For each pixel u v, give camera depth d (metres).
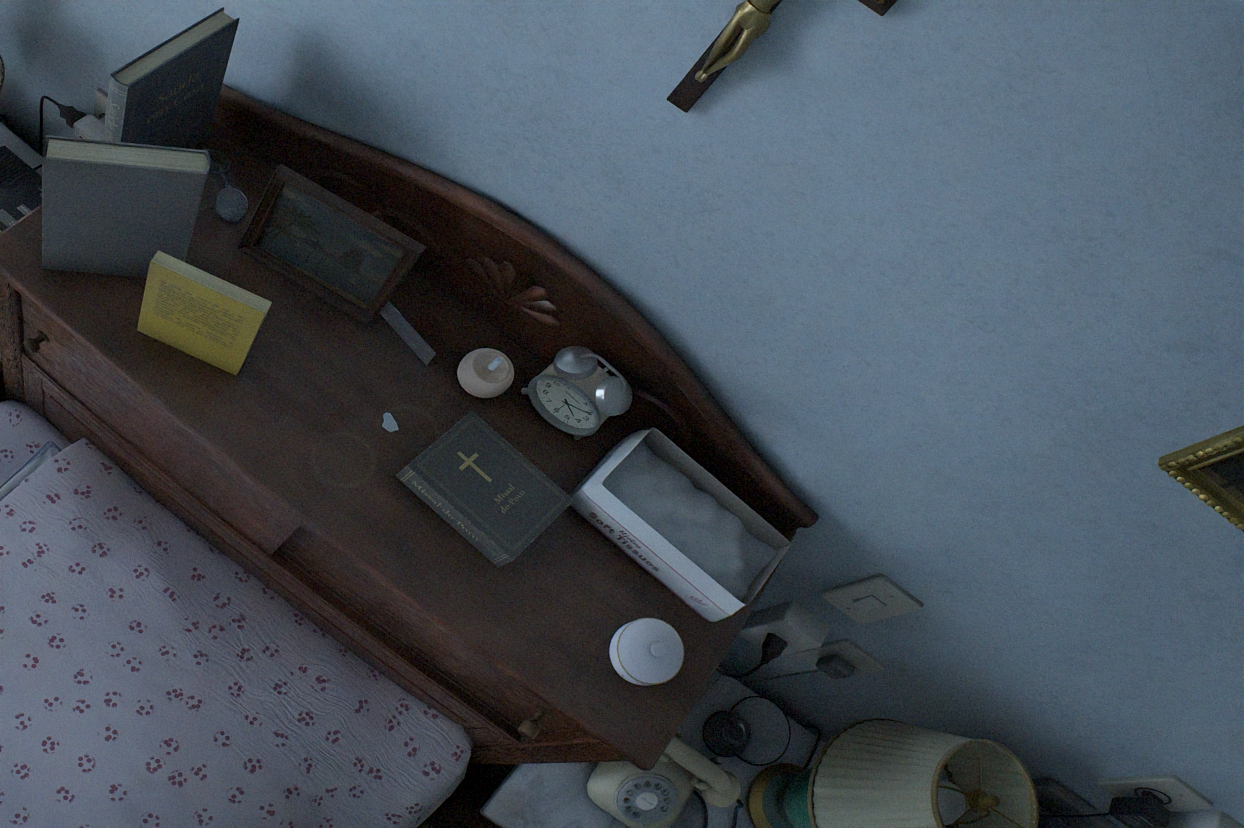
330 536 1.013
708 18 0.809
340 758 1.183
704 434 1.094
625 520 1.032
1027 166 0.696
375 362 1.152
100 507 1.329
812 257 0.887
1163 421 0.733
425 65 1.056
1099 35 0.605
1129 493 0.795
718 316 1.010
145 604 1.251
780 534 1.035
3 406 1.492
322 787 1.165
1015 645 1.008
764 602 1.275
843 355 0.931
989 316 0.795
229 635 1.254
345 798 1.175
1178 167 0.616
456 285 1.214
